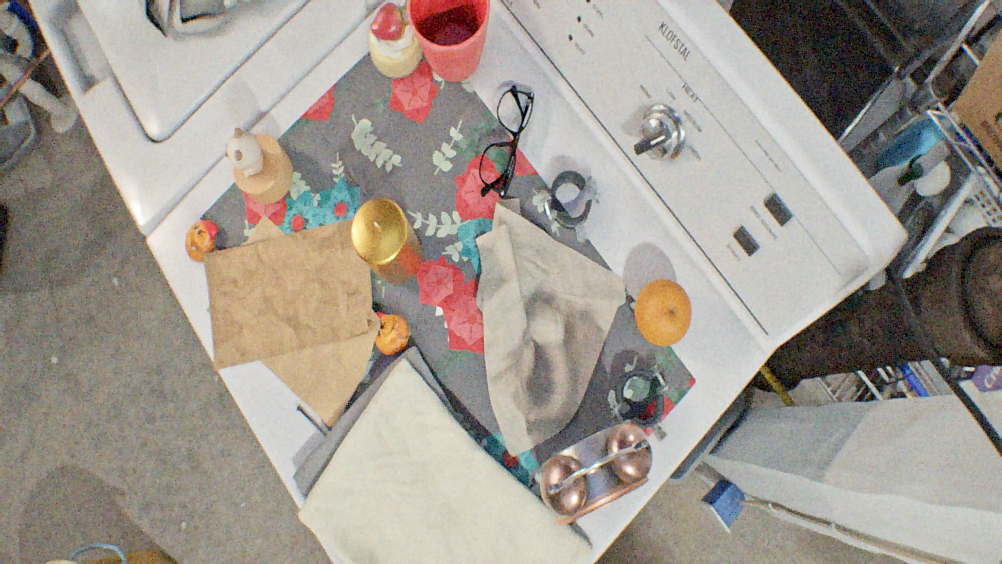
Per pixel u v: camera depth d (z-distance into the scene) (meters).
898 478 0.643
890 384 1.455
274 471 1.592
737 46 0.602
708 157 0.654
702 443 1.318
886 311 0.831
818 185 0.577
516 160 0.769
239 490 1.584
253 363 0.729
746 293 0.690
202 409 1.627
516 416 0.694
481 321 0.731
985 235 0.670
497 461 0.700
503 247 0.715
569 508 0.557
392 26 0.740
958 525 0.547
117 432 1.619
